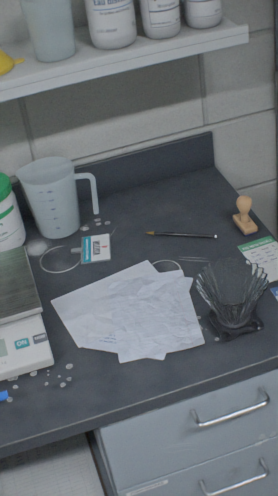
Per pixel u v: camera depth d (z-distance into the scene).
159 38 1.170
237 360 1.070
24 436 0.999
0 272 1.226
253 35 1.421
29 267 1.228
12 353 1.099
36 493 1.341
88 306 1.220
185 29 1.201
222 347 1.098
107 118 1.425
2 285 1.195
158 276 1.261
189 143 1.509
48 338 1.167
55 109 1.376
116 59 1.107
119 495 1.188
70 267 1.322
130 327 1.160
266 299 1.177
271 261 1.256
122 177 1.506
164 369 1.075
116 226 1.416
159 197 1.485
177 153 1.515
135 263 1.306
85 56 1.151
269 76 1.487
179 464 1.188
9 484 1.366
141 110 1.439
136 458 1.138
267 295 1.185
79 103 1.385
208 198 1.457
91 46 1.189
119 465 1.135
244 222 1.339
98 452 1.412
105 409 1.024
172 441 1.141
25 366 1.087
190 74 1.425
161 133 1.486
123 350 1.119
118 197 1.506
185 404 1.094
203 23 1.178
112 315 1.190
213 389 1.062
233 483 1.283
